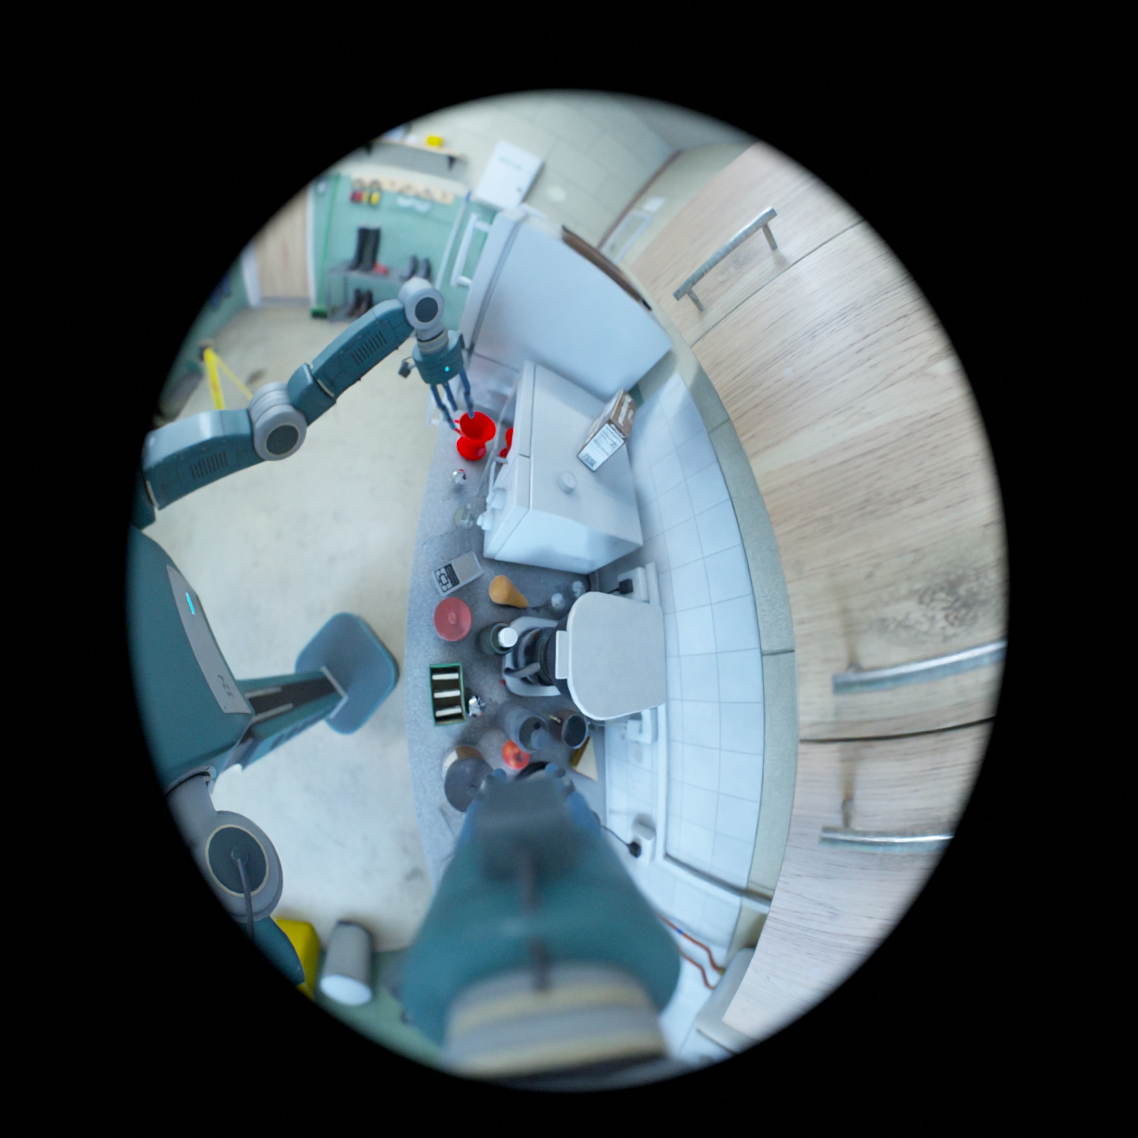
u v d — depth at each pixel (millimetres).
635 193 580
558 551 590
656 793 511
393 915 589
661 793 480
